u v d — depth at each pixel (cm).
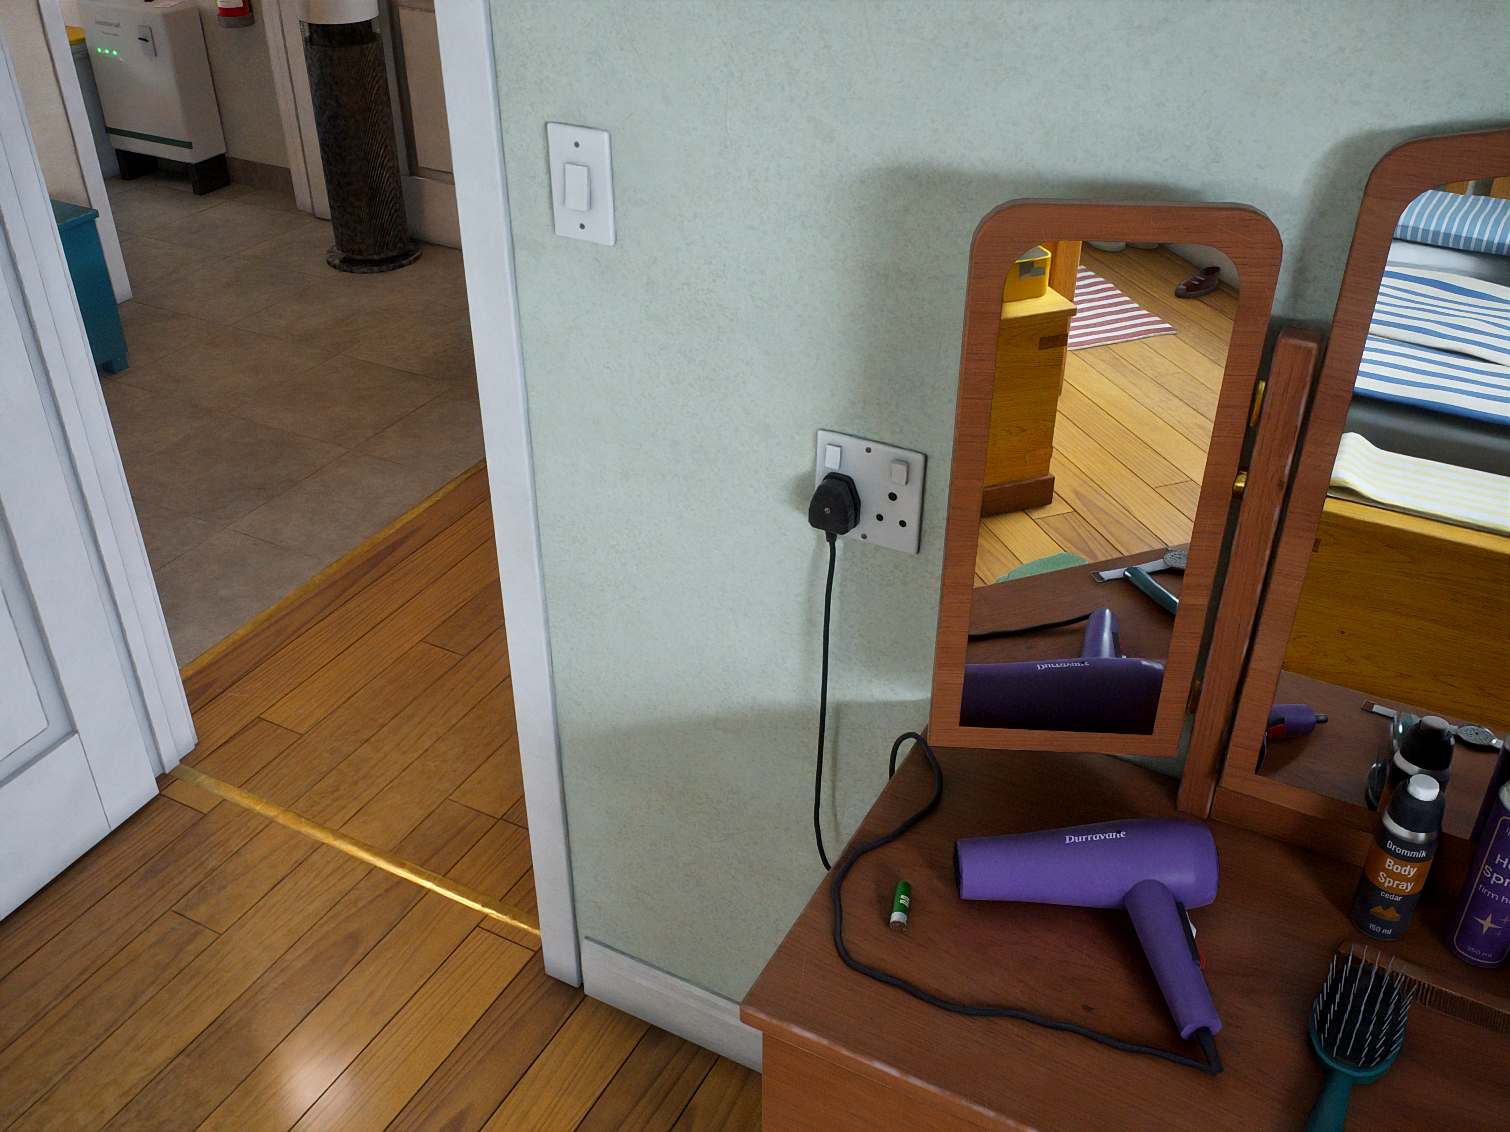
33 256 204.9
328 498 338.2
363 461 353.6
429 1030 207.5
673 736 177.7
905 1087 112.9
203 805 248.1
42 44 396.2
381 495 339.3
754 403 146.6
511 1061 202.9
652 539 163.0
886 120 124.7
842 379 140.0
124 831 242.7
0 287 197.6
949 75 120.1
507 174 147.6
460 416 374.3
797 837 175.7
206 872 234.5
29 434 207.6
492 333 157.6
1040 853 124.5
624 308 148.8
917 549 144.9
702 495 156.1
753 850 180.9
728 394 147.7
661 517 160.7
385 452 357.6
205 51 510.9
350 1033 207.1
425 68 448.3
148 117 518.7
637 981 204.9
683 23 129.6
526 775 194.0
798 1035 116.3
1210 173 113.7
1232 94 110.1
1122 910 127.1
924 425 138.0
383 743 262.1
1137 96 113.5
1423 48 102.4
